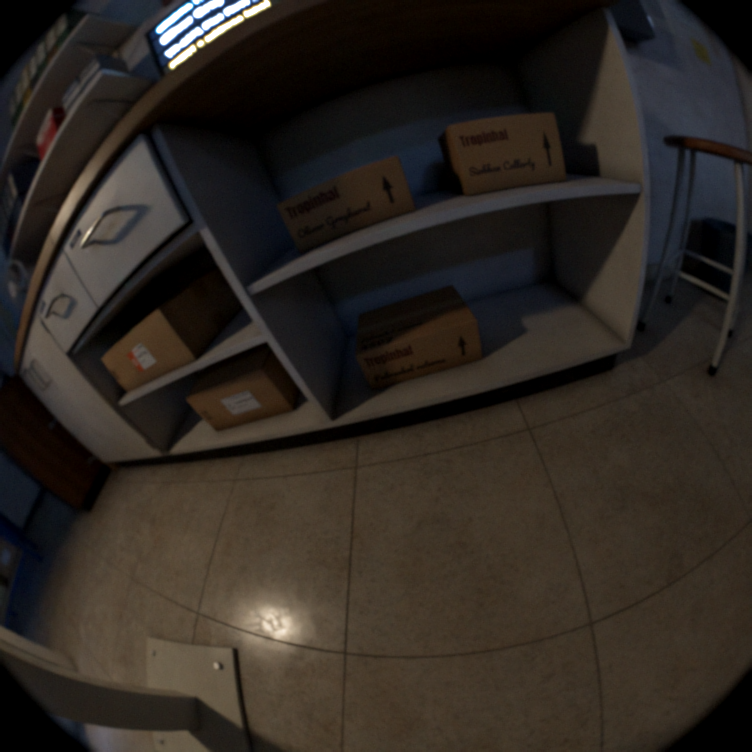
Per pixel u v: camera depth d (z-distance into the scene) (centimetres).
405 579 42.5
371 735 18.0
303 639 36.4
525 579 34.6
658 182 49.5
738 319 40.6
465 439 62.5
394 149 57.7
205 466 87.7
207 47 13.8
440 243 75.2
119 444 81.4
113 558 60.9
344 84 41.2
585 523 36.9
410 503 55.0
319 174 62.1
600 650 18.3
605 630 20.6
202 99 23.8
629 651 15.0
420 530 49.5
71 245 30.1
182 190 30.7
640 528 30.1
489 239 73.3
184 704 18.3
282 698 25.5
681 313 57.6
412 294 86.7
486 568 39.0
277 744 15.7
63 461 81.9
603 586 26.7
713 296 53.2
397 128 53.7
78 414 70.6
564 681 17.1
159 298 84.7
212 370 77.6
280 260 53.3
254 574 50.6
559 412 57.0
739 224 17.7
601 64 15.9
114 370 62.0
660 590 19.6
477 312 80.0
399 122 52.5
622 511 34.4
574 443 49.8
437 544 46.0
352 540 52.3
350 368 80.8
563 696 14.8
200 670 28.9
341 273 82.2
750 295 40.5
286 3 11.2
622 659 14.6
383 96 47.5
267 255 53.6
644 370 52.7
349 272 82.0
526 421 59.4
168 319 49.6
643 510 32.0
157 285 81.0
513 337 65.7
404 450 66.5
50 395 64.3
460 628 32.0
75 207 24.3
